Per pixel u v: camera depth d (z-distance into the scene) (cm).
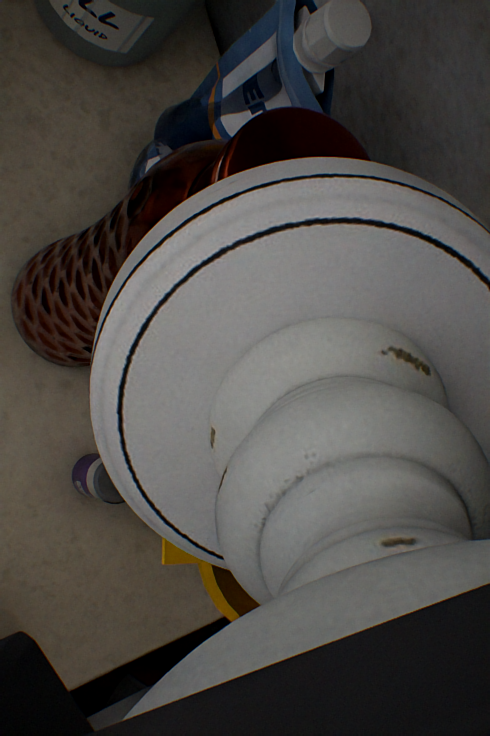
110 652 52.7
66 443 52.1
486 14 39.5
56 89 52.8
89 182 53.4
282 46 39.8
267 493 16.6
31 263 49.6
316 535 15.7
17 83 51.8
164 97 55.8
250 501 16.8
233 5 57.3
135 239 31.3
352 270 19.8
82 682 52.0
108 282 35.8
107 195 53.9
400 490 16.0
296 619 9.0
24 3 52.2
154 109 55.5
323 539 14.9
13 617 50.4
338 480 16.0
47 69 52.6
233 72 45.6
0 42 51.5
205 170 29.4
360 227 19.3
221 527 17.5
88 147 53.5
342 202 19.3
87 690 86.1
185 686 9.2
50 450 51.7
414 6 43.2
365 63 47.6
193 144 31.5
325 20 36.1
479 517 17.3
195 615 55.2
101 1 46.6
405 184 19.8
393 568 9.1
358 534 14.4
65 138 52.9
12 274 51.2
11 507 50.6
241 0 56.3
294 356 19.3
